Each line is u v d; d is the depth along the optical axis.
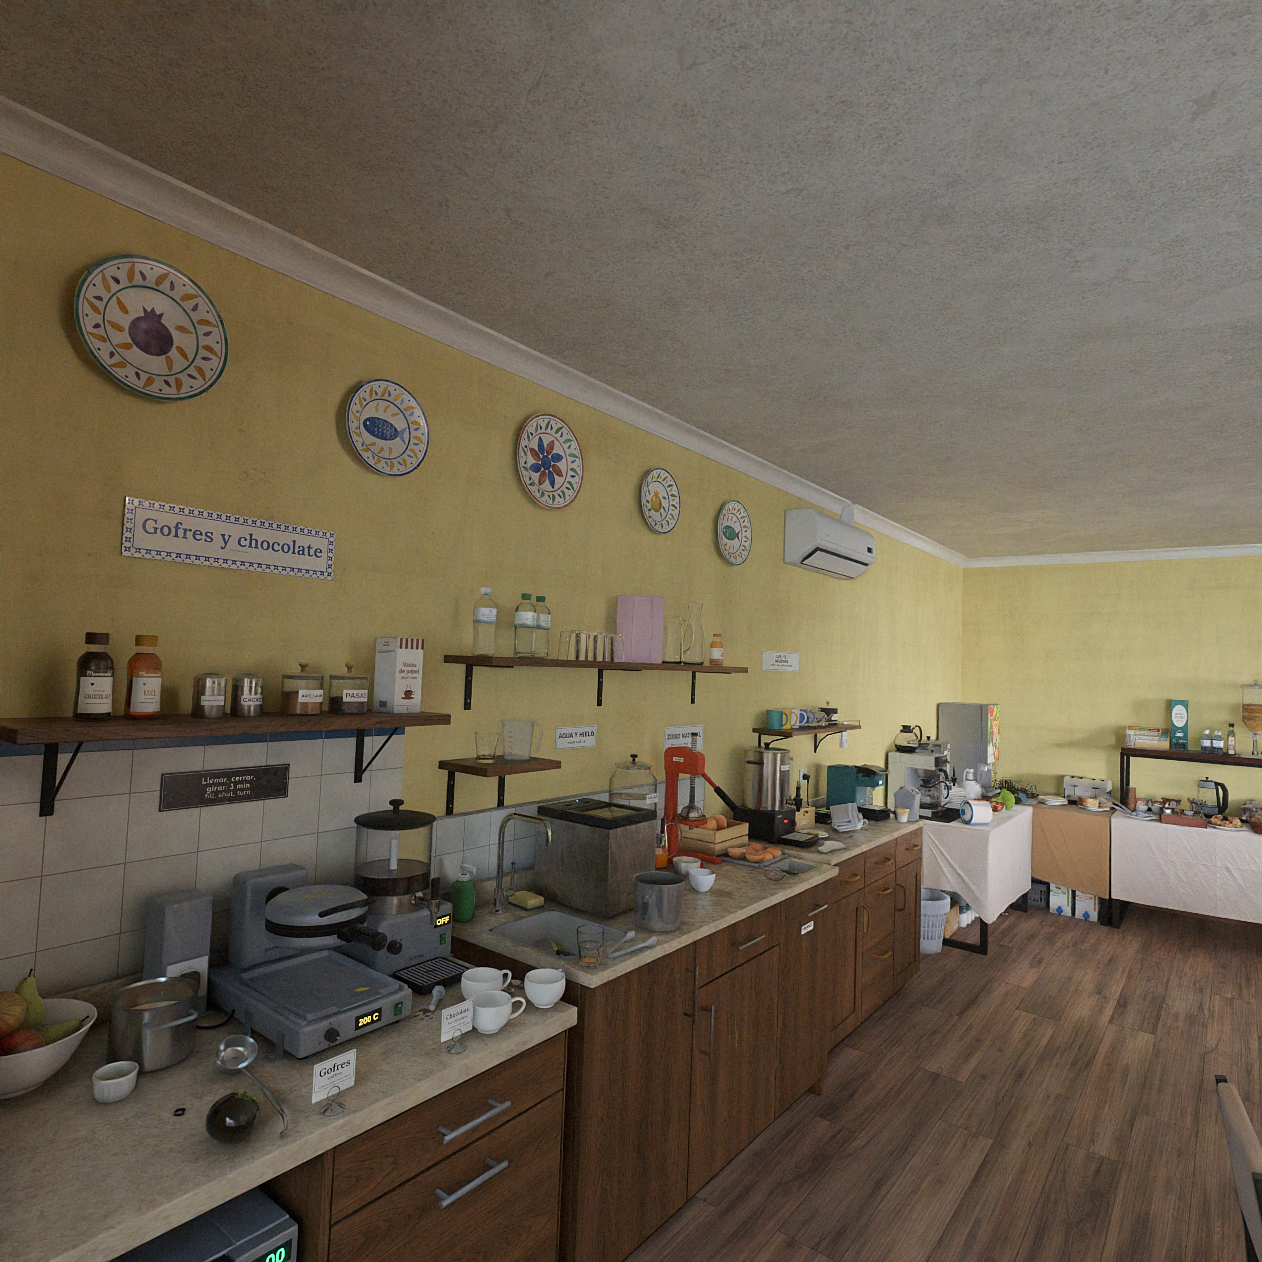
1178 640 5.854
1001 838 4.958
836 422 3.222
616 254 1.966
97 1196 1.125
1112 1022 3.866
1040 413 3.016
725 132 1.503
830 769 4.274
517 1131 1.695
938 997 4.084
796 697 4.276
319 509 2.062
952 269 1.975
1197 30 1.226
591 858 2.408
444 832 2.375
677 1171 2.266
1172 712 5.711
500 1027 1.661
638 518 3.154
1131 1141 2.867
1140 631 6.005
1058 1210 2.479
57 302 1.605
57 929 1.601
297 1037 1.504
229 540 1.872
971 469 3.868
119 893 1.690
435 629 2.359
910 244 1.868
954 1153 2.753
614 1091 2.038
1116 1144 2.845
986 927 4.733
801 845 3.423
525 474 2.605
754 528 3.907
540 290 2.174
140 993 1.566
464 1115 1.579
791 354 2.546
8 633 1.542
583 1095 1.942
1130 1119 3.012
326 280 2.064
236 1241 1.275
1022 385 2.736
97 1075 1.380
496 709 2.552
